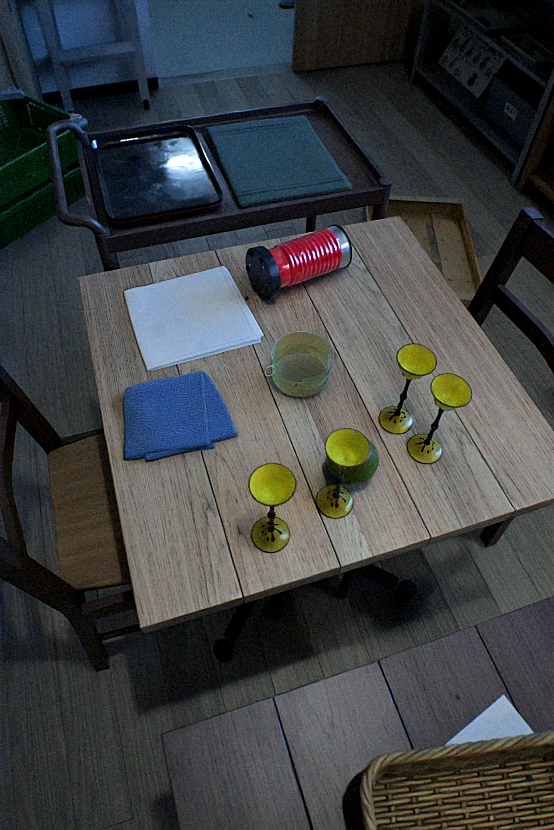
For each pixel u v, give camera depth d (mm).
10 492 897
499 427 861
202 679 1305
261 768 598
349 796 584
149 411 850
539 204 2413
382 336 966
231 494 789
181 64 3138
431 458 822
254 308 1001
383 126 2766
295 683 1303
